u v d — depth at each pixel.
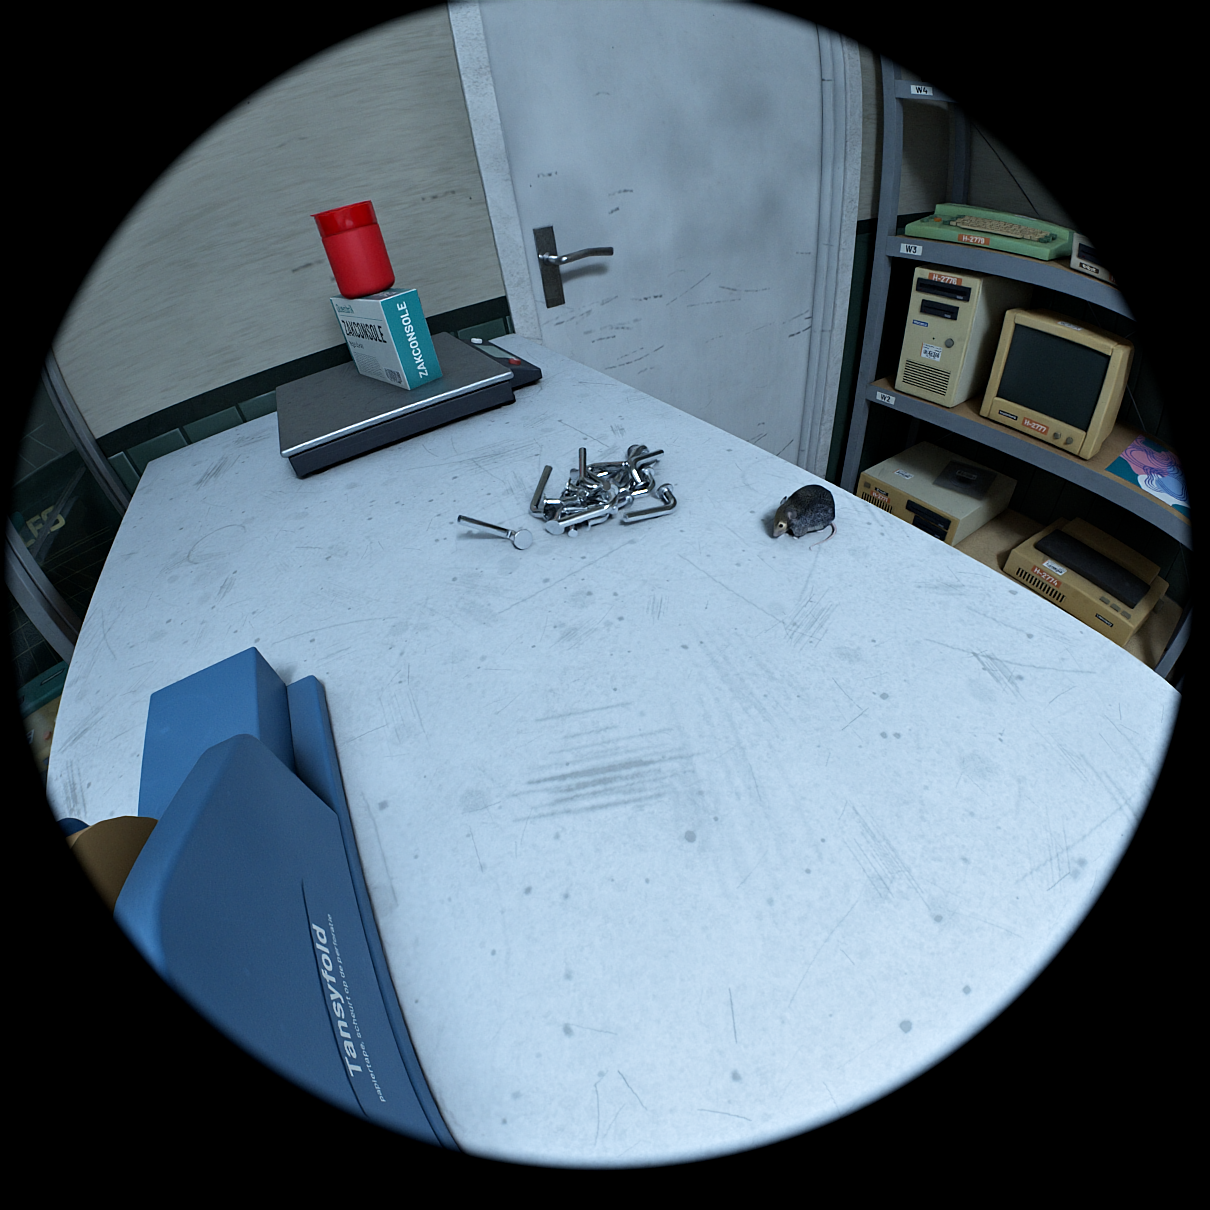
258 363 0.776
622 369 1.187
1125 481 0.960
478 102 0.716
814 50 0.958
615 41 0.798
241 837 0.147
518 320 0.943
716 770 0.258
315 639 0.373
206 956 0.100
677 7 0.795
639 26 0.796
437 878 0.234
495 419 0.639
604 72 0.825
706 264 1.146
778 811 0.237
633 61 0.834
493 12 0.684
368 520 0.493
